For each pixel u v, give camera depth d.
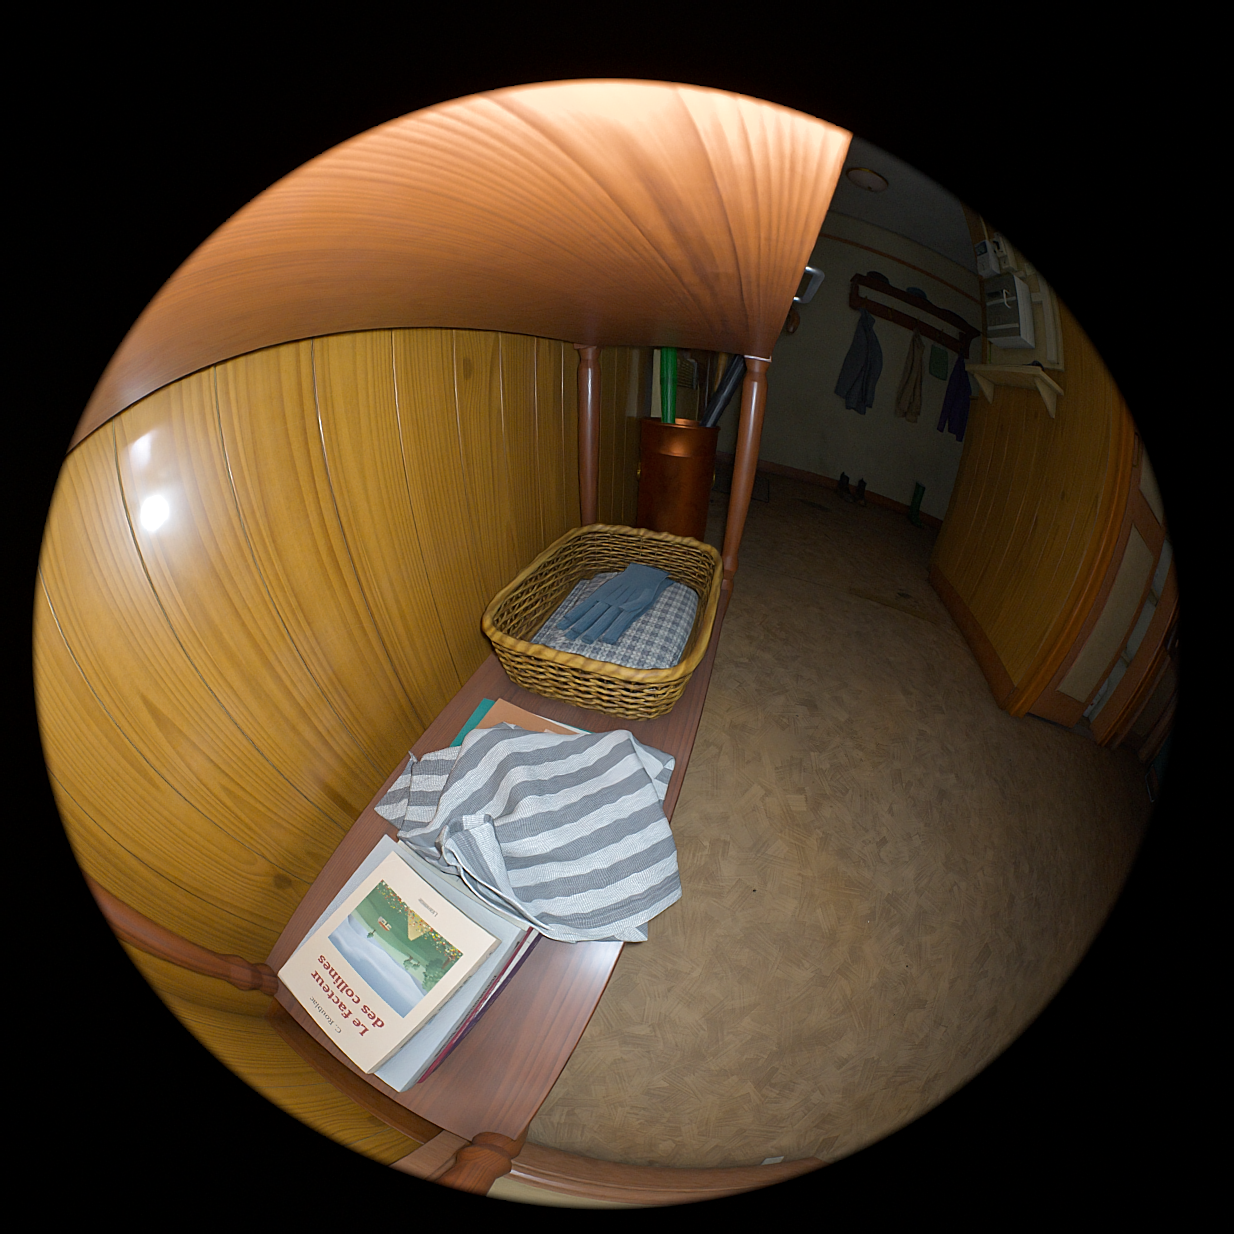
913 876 0.383
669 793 0.368
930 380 1.409
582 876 0.271
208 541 0.145
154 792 0.096
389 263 0.070
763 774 0.589
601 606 0.534
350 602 0.312
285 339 0.100
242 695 0.201
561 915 0.250
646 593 0.561
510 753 0.341
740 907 0.409
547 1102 0.163
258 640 0.213
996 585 0.739
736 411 2.305
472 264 0.098
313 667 0.280
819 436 2.163
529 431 0.519
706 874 0.456
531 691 0.477
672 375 0.799
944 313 0.852
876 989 0.244
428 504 0.380
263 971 0.121
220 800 0.169
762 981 0.310
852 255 0.998
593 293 0.174
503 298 0.169
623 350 0.733
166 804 0.107
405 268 0.081
